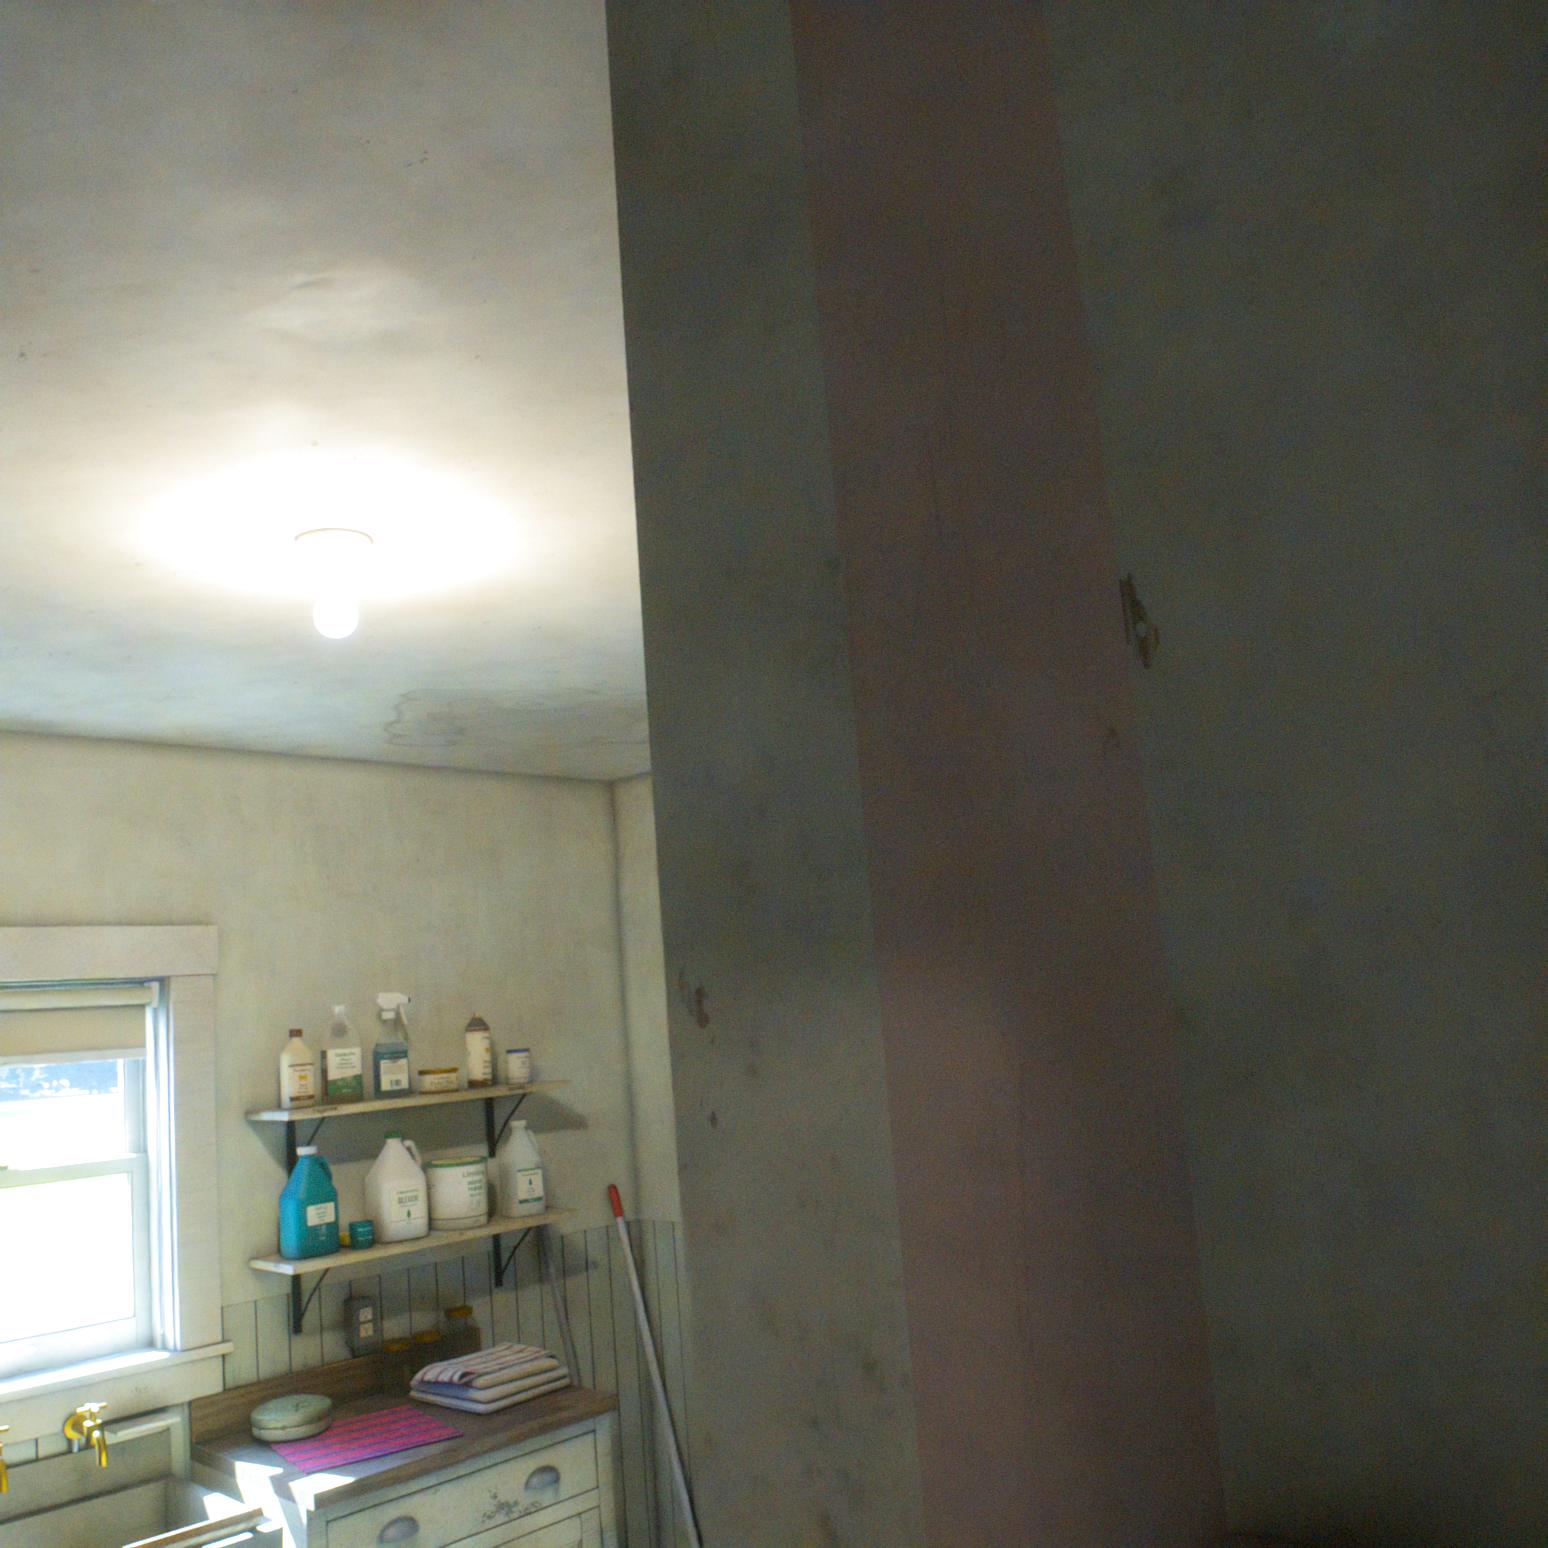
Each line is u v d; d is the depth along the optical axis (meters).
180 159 1.121
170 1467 3.003
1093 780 0.289
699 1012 0.366
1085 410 0.296
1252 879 0.264
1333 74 0.262
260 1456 2.935
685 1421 3.936
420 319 1.420
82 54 0.986
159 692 2.819
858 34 0.350
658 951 4.144
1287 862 0.259
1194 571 0.276
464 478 1.848
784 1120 0.342
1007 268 0.313
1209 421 0.276
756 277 0.370
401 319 1.416
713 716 0.370
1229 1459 0.258
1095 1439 0.278
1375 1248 0.243
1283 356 0.266
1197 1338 0.264
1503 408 0.237
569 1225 3.942
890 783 0.327
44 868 3.054
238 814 3.419
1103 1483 0.276
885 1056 0.322
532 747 3.702
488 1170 3.776
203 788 3.363
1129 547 0.287
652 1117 4.114
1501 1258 0.228
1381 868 0.247
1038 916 0.296
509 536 2.084
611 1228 4.051
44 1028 3.022
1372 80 0.256
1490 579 0.237
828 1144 0.332
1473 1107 0.233
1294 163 0.266
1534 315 0.234
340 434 1.678
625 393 1.633
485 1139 3.787
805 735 0.346
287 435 1.667
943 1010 0.312
